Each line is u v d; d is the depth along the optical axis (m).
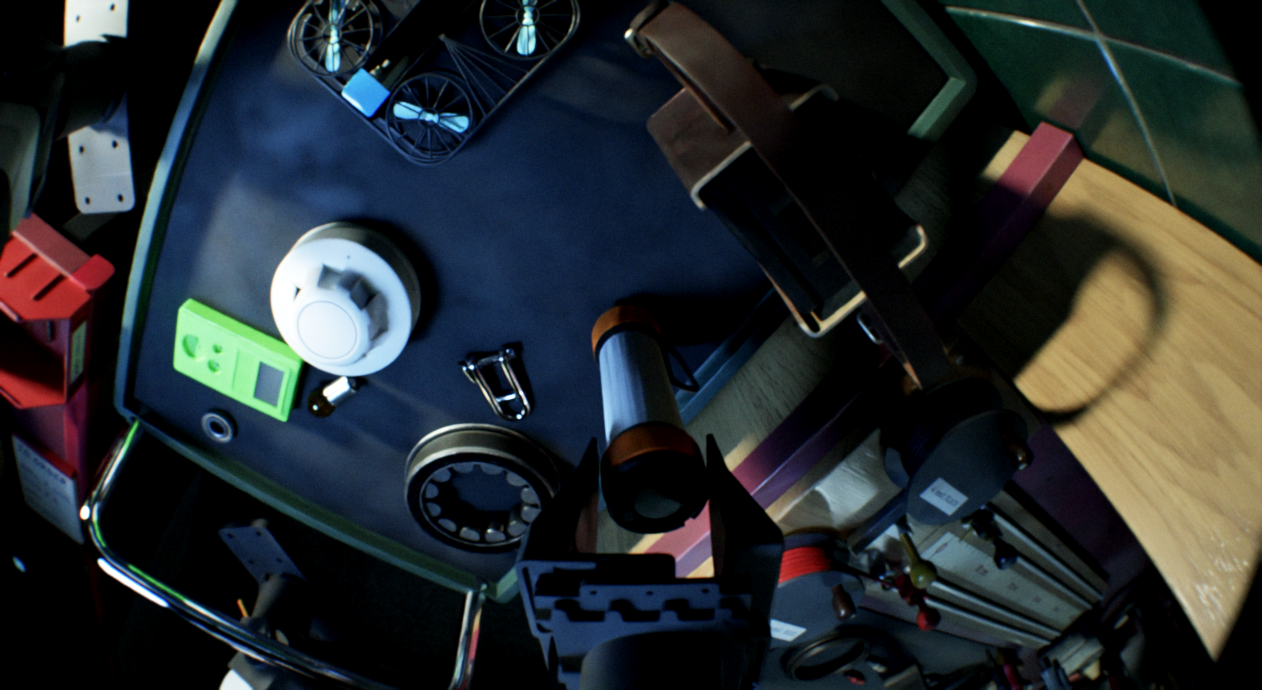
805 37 0.318
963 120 0.405
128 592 0.874
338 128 0.320
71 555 0.488
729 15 0.309
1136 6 0.136
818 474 0.394
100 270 0.346
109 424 1.107
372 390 0.419
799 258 0.235
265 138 0.315
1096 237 0.270
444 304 0.389
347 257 0.334
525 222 0.366
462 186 0.350
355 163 0.333
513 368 0.411
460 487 0.474
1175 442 0.185
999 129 0.365
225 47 0.277
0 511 0.446
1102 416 0.230
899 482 0.393
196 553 1.624
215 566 1.661
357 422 0.432
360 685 0.398
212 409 0.412
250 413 0.419
